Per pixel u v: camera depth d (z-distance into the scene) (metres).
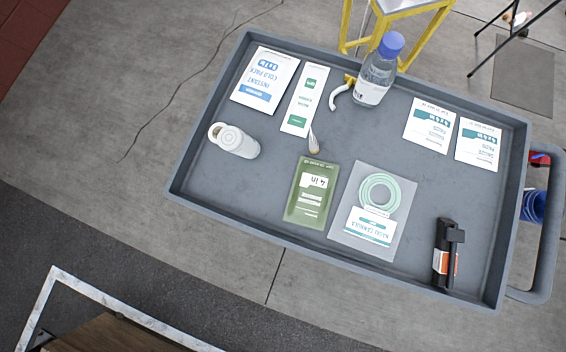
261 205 0.389
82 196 1.176
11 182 1.185
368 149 0.411
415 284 0.336
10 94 1.308
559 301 1.083
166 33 1.406
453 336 1.050
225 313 1.065
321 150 0.410
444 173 0.403
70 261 1.100
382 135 0.417
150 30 1.411
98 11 1.449
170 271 1.103
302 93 0.418
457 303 0.326
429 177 0.402
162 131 1.262
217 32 1.407
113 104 1.296
